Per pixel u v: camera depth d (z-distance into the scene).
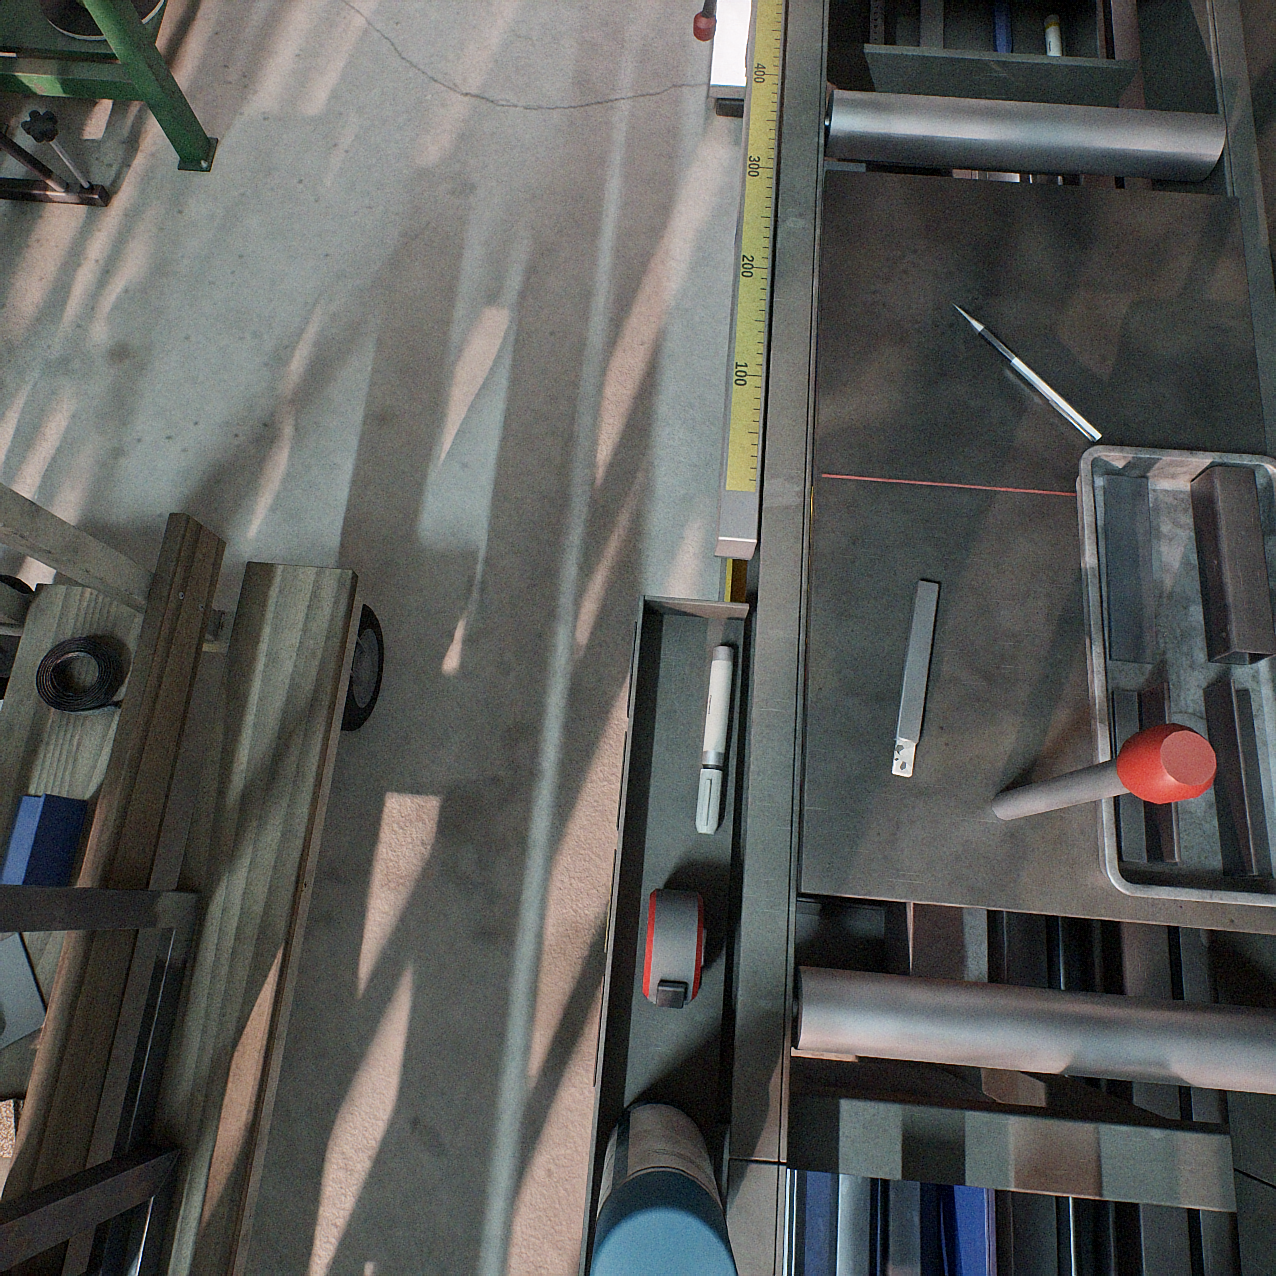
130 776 1.048
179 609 1.121
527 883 1.428
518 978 1.389
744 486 0.688
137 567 1.076
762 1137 0.547
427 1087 1.348
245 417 1.654
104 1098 1.346
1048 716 0.604
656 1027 0.640
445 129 1.830
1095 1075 0.558
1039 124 0.740
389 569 1.572
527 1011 1.376
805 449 0.672
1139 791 0.409
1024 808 0.543
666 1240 0.397
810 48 0.775
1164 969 1.144
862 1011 0.555
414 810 1.459
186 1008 1.093
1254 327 0.699
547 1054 1.360
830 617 0.623
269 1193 1.311
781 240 0.722
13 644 1.446
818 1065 1.134
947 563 0.634
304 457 1.631
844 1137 0.640
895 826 0.585
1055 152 0.749
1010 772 0.594
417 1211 1.304
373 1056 1.360
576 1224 1.298
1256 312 0.702
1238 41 0.775
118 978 1.047
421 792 1.467
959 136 0.747
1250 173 0.738
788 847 0.593
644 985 0.595
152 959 1.399
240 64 1.878
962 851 0.580
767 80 0.794
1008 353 0.670
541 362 1.683
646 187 1.789
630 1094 0.628
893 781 0.593
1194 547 0.633
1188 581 0.626
